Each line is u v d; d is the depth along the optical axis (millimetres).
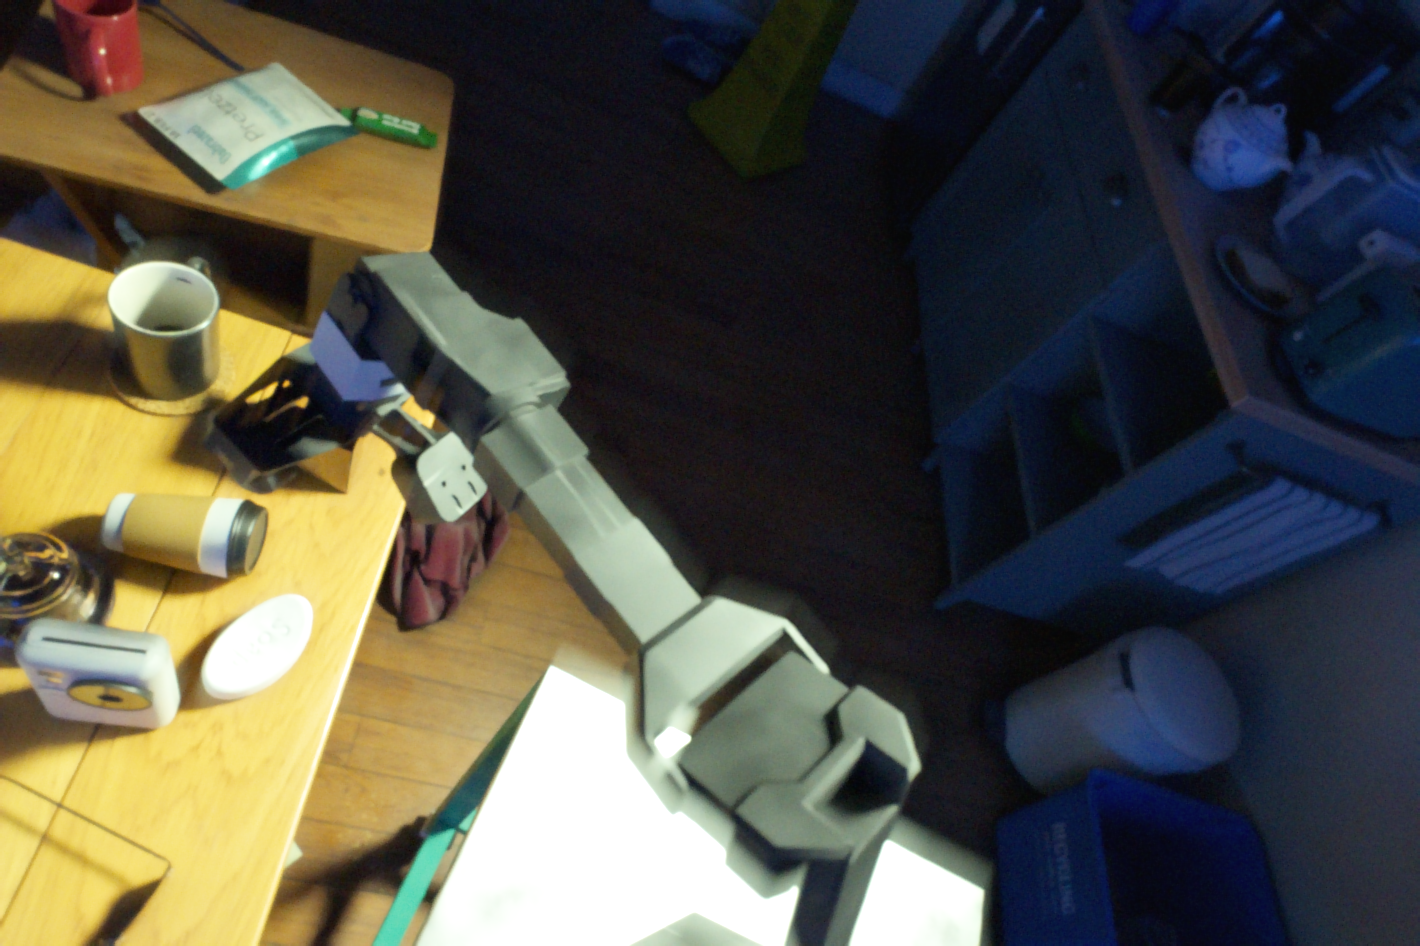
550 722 741
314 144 1055
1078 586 1821
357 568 754
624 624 402
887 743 378
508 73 2402
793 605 1841
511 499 425
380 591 1508
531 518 424
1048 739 1738
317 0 2246
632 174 2386
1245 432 1379
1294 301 1503
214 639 680
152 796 612
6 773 586
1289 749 1633
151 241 1688
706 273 2292
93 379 749
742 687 1690
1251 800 1672
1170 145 1699
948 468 2087
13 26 1824
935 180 2558
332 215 1047
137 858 590
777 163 2629
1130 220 1692
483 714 1468
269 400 503
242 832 621
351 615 731
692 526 1845
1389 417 1329
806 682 409
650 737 370
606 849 705
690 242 2333
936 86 2732
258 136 1009
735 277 2331
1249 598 1801
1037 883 1588
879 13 2843
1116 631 1968
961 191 2402
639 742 373
